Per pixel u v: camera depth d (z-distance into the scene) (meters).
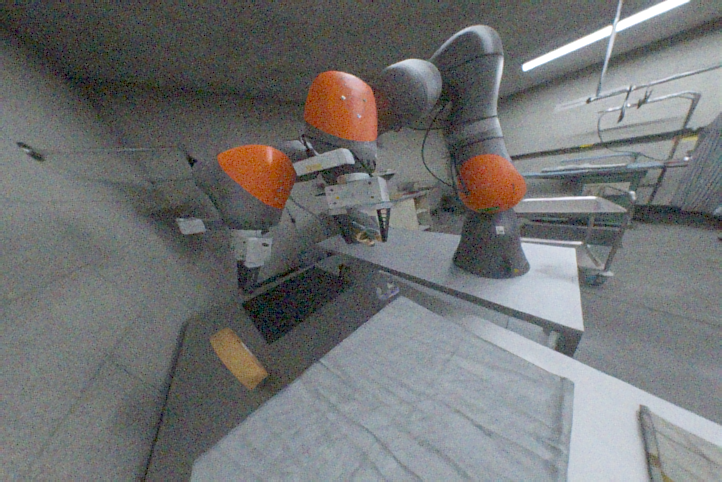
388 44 1.232
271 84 1.471
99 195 0.620
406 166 3.102
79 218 0.477
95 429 0.263
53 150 0.479
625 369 0.816
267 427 0.291
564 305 0.431
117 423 0.290
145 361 0.400
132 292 0.488
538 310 0.429
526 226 2.518
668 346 0.876
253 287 0.343
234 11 0.848
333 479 0.230
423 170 3.432
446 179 4.038
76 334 0.313
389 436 0.259
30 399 0.227
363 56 1.313
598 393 0.271
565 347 0.407
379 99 0.358
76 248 0.415
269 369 0.389
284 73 1.359
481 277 0.580
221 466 0.257
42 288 0.309
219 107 1.490
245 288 0.335
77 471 0.226
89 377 0.294
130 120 1.224
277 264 2.019
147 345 0.430
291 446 0.265
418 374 0.331
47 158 0.504
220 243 1.658
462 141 0.467
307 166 0.255
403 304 0.511
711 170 0.821
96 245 0.474
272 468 0.247
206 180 0.296
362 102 0.276
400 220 2.389
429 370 0.335
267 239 0.325
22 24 0.761
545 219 2.544
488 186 0.439
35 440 0.212
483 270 0.577
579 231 2.133
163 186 1.373
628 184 1.894
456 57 0.386
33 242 0.340
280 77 1.400
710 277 1.222
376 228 1.170
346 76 0.268
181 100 1.352
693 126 1.872
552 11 1.175
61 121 0.687
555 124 2.537
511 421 0.254
